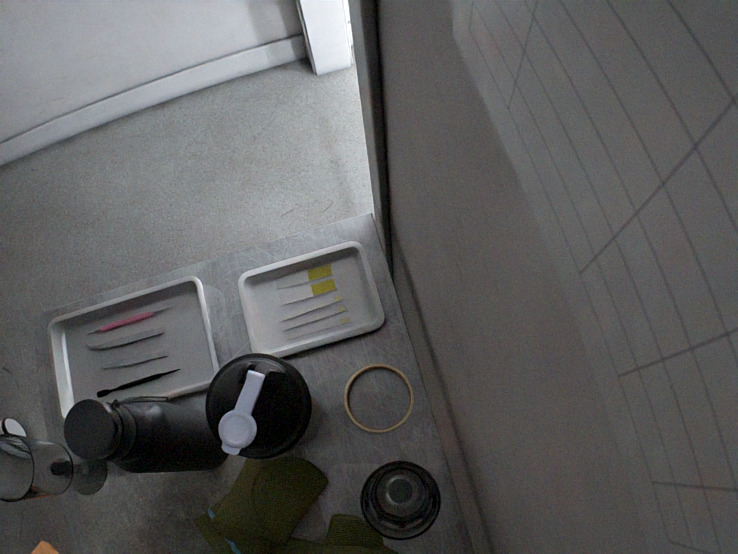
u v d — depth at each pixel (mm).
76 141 1847
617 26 96
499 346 297
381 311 668
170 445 472
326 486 632
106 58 1581
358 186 1726
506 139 185
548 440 244
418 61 287
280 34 1748
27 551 1443
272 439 459
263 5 1598
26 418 1567
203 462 573
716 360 95
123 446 409
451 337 475
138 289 714
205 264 718
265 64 1850
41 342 700
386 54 378
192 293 706
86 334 698
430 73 269
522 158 176
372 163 616
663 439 126
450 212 327
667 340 114
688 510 117
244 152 1784
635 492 150
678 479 121
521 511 358
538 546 327
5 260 1729
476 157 235
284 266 691
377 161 571
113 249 1713
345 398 642
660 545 137
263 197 1733
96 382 678
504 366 298
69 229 1745
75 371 684
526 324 233
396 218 650
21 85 1533
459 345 442
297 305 693
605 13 99
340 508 624
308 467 632
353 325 682
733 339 88
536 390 244
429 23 239
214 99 1853
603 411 167
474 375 408
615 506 173
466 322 380
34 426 1559
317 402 661
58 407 648
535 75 144
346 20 1644
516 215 205
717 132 78
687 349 106
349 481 632
